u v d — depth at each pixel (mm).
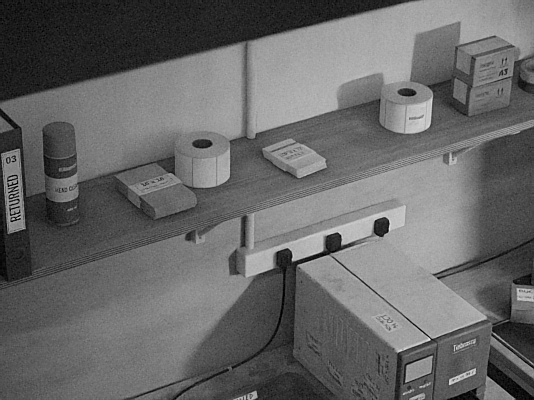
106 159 3265
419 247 3926
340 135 3450
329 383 3606
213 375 3658
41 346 3395
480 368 3459
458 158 3857
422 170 3806
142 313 3513
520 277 3958
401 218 3775
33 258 2987
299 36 3403
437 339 3350
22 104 3091
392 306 3603
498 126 3502
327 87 3514
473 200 3958
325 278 3549
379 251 3654
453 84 3556
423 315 3428
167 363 3626
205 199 3194
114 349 3516
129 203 3174
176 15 606
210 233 3518
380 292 3503
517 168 3996
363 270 3581
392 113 3448
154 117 3285
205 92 3329
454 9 3622
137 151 3300
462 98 3537
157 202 3121
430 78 3680
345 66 3516
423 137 3449
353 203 3726
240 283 3639
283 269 3610
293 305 3770
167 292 3526
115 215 3132
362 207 3749
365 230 3725
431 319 3415
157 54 610
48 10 574
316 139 3431
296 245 3620
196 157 3195
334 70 3503
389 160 3354
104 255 3026
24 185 2836
